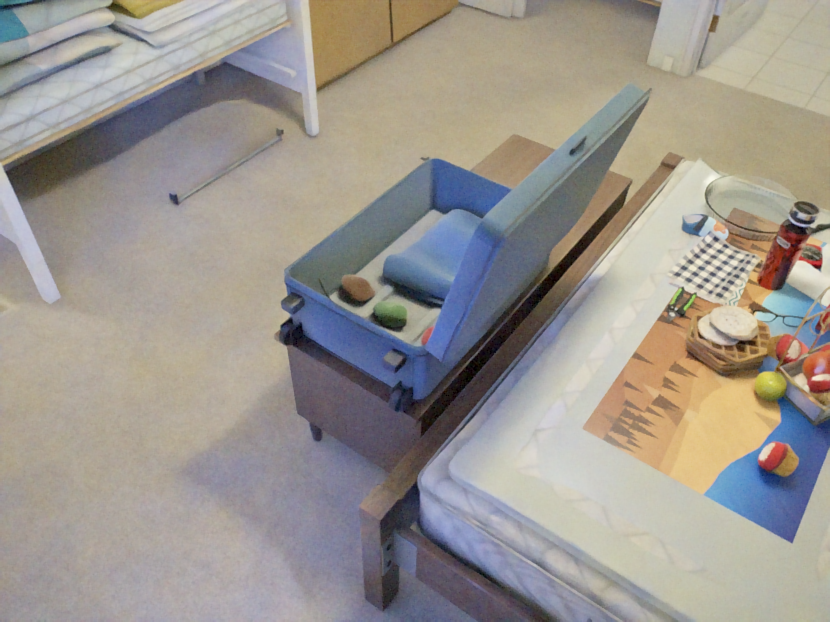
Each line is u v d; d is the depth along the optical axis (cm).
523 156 246.2
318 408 200.5
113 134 334.5
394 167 321.7
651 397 167.3
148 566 191.2
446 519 154.7
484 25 424.9
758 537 143.8
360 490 208.6
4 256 274.4
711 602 134.4
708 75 388.8
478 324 159.3
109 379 234.5
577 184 152.5
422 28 419.5
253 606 184.6
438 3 414.6
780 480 152.7
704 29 371.9
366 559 169.3
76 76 240.0
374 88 370.1
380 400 173.2
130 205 298.0
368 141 335.7
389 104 359.4
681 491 150.6
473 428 160.6
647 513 146.9
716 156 334.3
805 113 363.4
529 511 146.5
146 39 255.1
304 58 311.1
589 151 143.2
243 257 277.4
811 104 369.9
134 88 253.3
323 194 306.5
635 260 201.2
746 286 194.4
